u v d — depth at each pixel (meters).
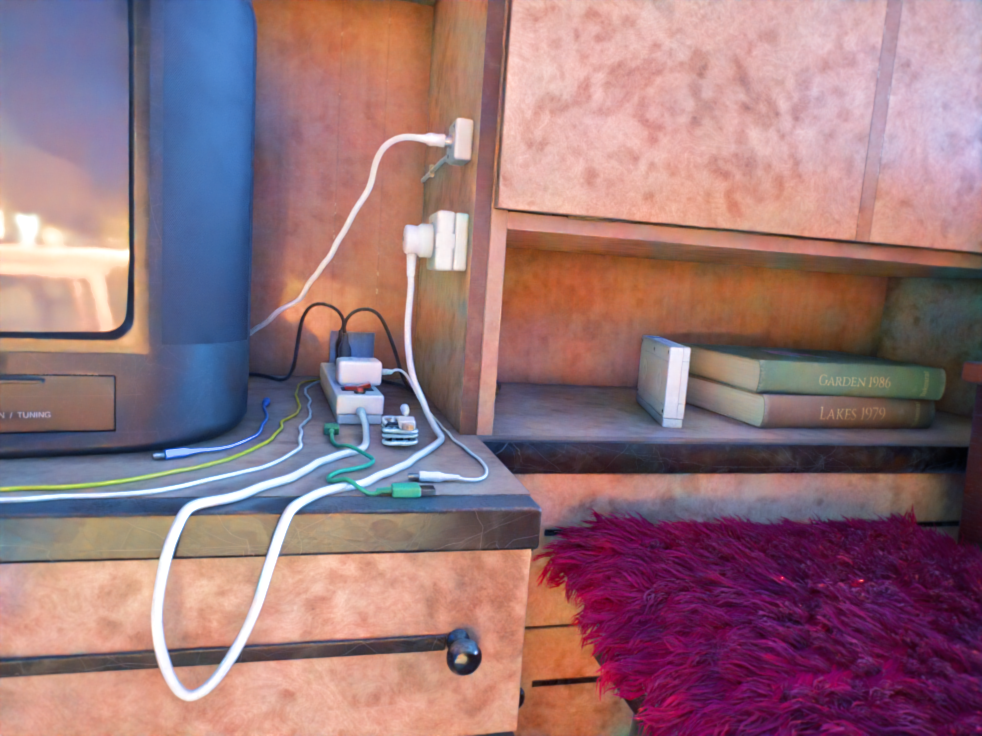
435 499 0.522
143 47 0.549
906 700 0.414
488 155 0.707
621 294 1.170
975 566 0.622
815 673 0.444
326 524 0.483
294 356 0.970
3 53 0.516
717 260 1.093
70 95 0.536
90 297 0.565
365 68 1.026
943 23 0.783
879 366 0.928
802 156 0.766
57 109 0.534
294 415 0.774
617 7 0.695
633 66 0.708
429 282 0.984
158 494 0.492
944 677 0.433
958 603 0.514
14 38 0.518
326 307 1.062
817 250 0.810
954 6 0.783
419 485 0.533
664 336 1.199
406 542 0.499
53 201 0.542
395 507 0.498
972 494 0.771
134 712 0.486
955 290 1.149
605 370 1.183
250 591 0.493
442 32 0.952
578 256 1.143
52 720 0.474
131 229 0.566
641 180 0.727
